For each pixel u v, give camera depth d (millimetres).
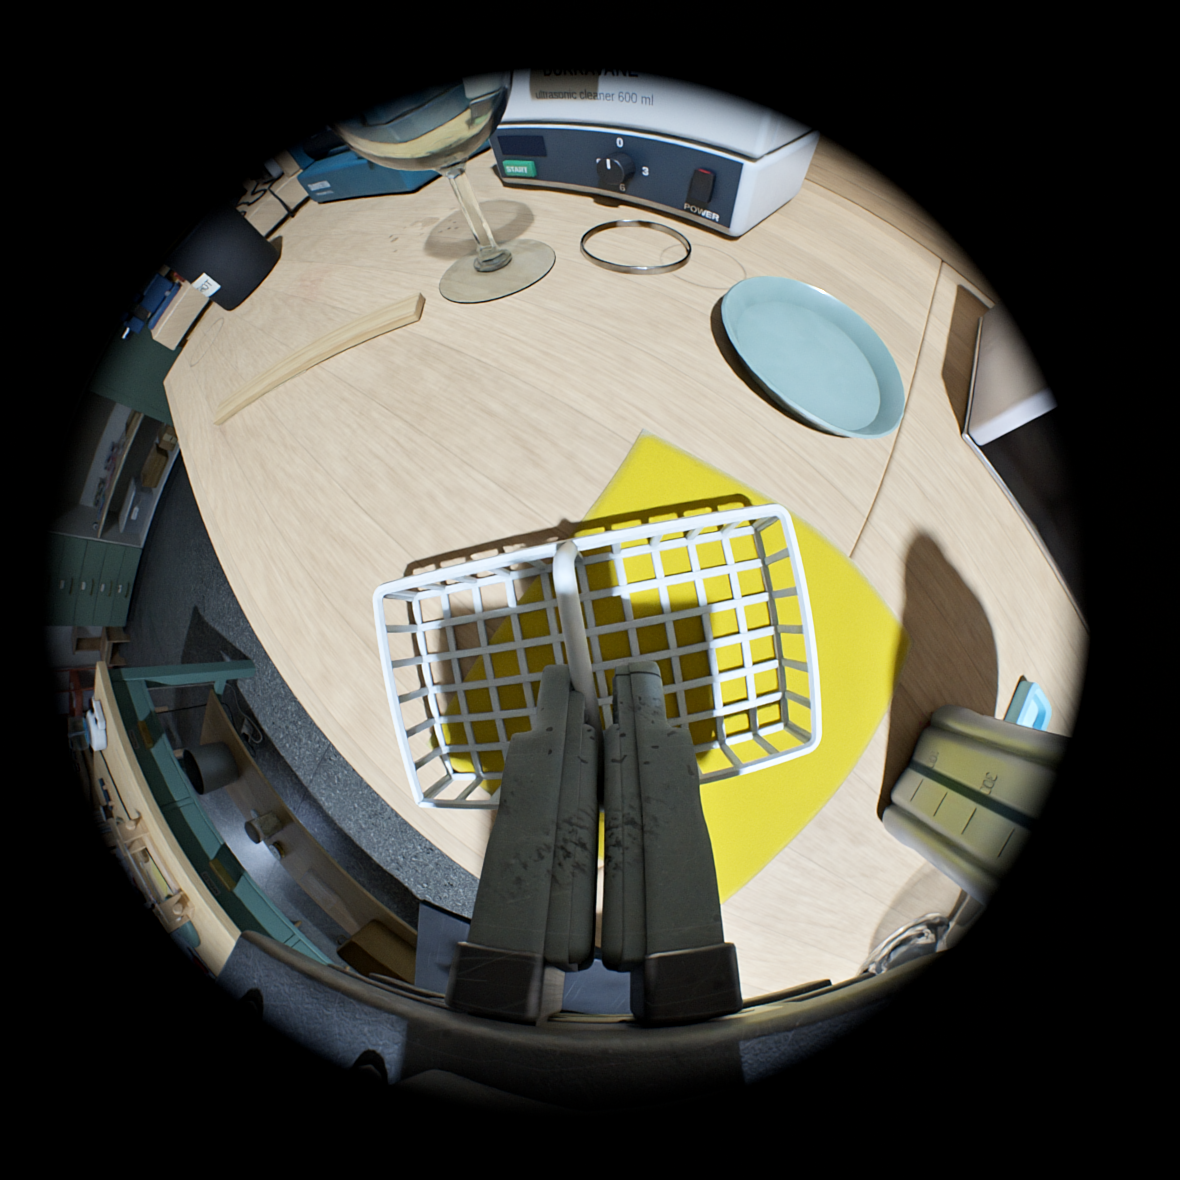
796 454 130
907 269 118
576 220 155
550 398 146
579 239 153
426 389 156
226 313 227
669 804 53
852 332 119
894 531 120
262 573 165
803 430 129
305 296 190
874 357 116
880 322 123
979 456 107
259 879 1181
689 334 139
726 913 118
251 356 194
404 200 189
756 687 126
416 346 160
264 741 1178
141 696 568
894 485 121
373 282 175
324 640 154
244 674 1135
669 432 138
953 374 112
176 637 1361
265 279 217
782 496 130
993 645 103
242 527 172
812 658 97
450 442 151
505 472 146
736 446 134
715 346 137
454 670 141
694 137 77
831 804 116
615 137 94
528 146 117
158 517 1496
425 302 163
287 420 172
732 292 121
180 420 215
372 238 186
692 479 134
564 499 142
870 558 122
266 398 180
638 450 138
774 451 131
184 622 1344
